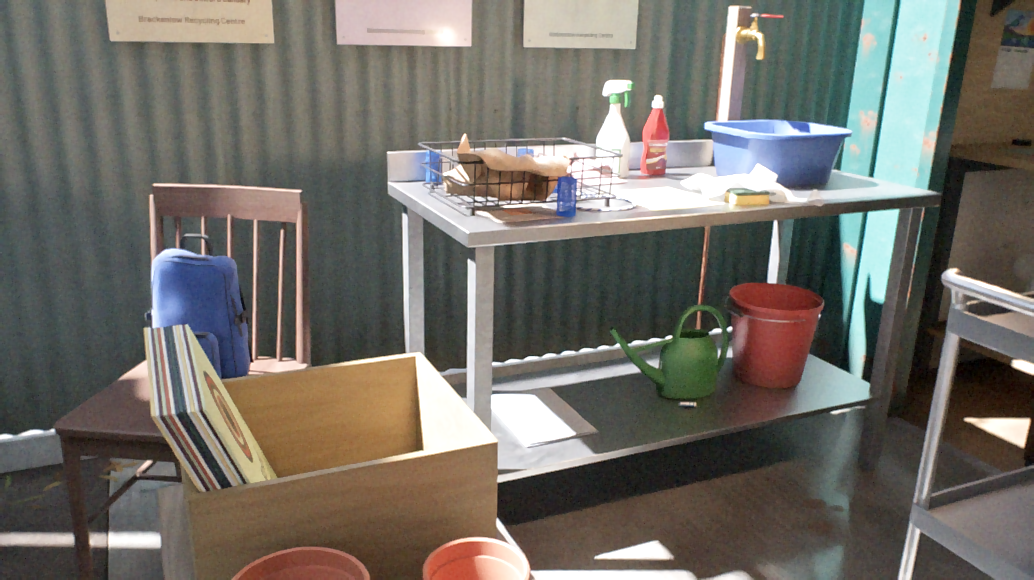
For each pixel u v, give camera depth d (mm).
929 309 3175
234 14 2329
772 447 2708
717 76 3061
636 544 2182
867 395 2506
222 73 2382
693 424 2292
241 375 1933
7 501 2295
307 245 2053
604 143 2404
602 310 3165
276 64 2436
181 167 2405
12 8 2123
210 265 1854
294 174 2536
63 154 2266
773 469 2573
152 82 2302
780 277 2867
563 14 2732
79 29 2197
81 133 2281
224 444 1014
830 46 3242
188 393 1035
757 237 3379
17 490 2348
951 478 2549
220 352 1902
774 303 2684
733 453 2663
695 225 1998
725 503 2382
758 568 2099
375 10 2483
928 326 3188
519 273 2962
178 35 2287
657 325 3290
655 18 2891
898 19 2738
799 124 2576
